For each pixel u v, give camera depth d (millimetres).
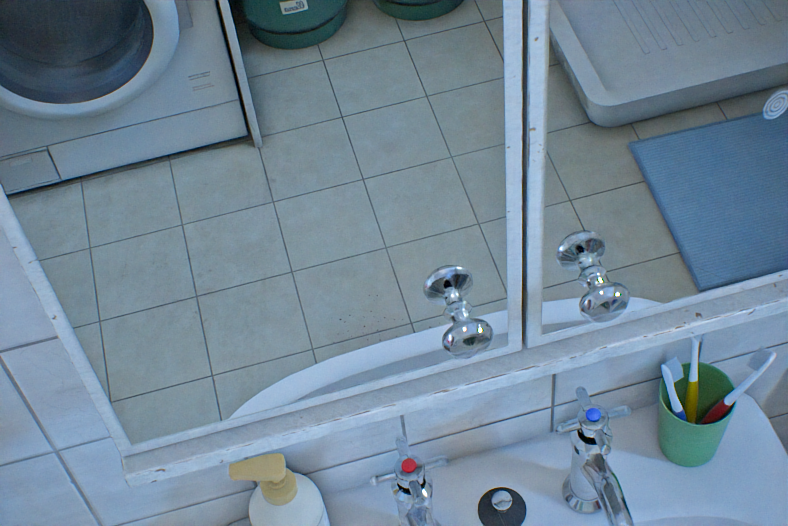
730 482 1181
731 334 1174
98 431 1028
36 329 908
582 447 1092
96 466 1067
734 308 861
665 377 1062
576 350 850
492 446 1222
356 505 1200
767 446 1201
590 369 1157
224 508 1180
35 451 1027
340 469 1180
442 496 1198
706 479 1185
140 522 1159
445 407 1142
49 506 1097
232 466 1042
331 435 1128
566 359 848
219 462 834
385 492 1206
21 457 1028
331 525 1189
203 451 826
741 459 1195
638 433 1222
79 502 1105
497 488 1192
